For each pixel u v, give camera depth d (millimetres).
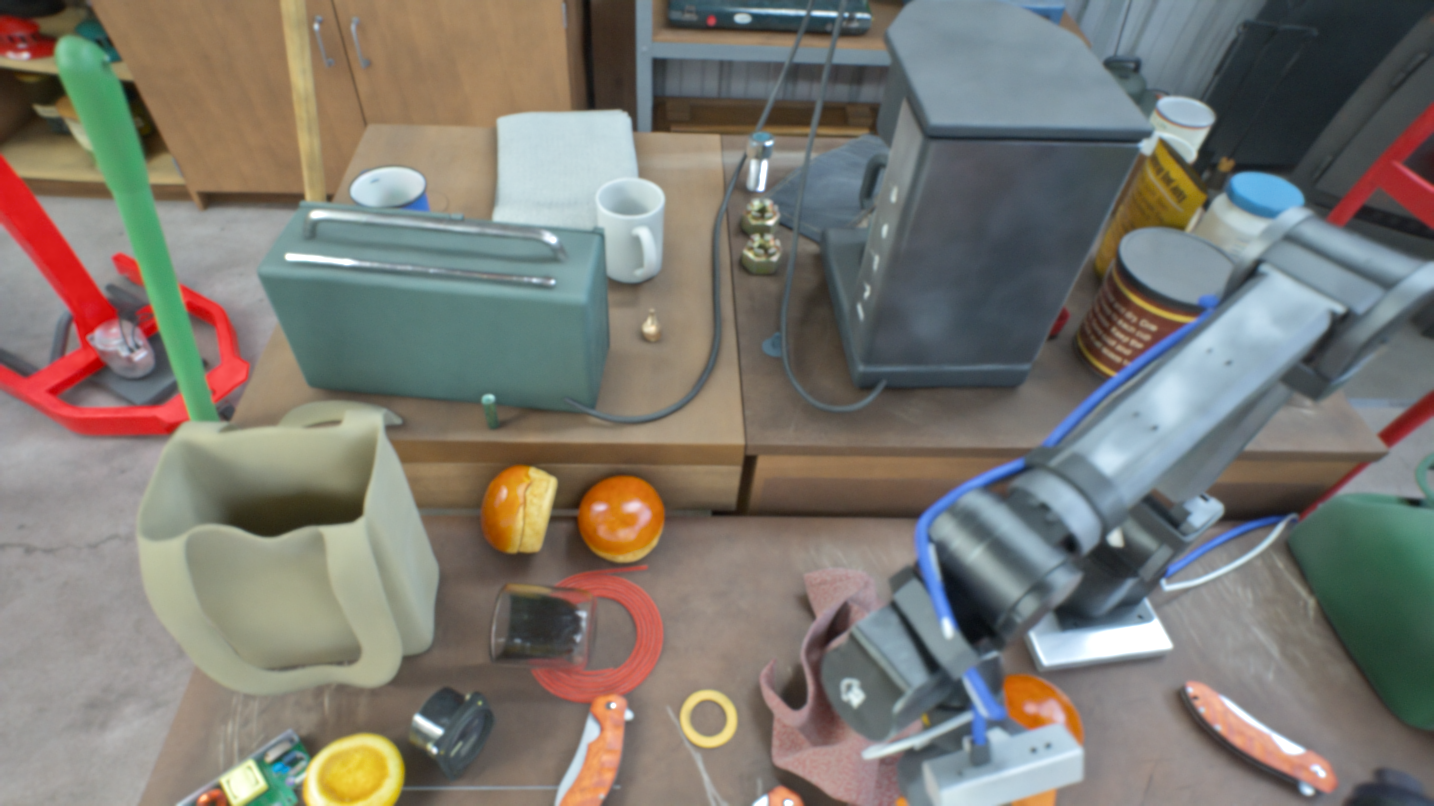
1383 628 776
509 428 820
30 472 1848
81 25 2210
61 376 1926
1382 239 2250
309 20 2067
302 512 732
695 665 769
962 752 491
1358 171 2192
